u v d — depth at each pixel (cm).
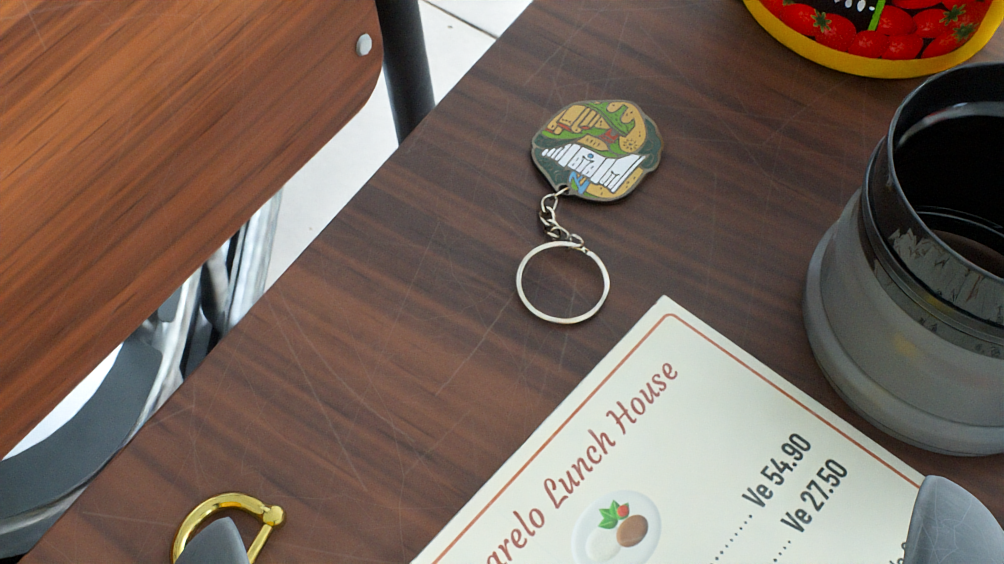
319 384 39.0
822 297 39.1
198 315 114.4
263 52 50.3
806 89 46.6
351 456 37.7
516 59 46.9
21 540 91.8
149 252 49.4
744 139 45.1
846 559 36.2
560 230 42.3
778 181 44.1
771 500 37.2
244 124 51.1
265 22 49.7
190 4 46.0
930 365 35.6
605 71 46.7
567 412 38.5
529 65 46.7
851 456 38.1
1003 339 33.5
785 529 36.7
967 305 33.4
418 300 40.8
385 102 145.8
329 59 54.0
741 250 42.4
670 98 46.1
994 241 42.4
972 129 38.1
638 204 43.3
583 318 40.4
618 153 44.2
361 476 37.3
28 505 81.1
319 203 137.3
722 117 45.7
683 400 38.9
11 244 43.5
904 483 37.6
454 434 38.2
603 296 40.8
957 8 43.6
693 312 41.0
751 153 44.8
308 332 40.0
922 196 42.2
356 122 143.9
